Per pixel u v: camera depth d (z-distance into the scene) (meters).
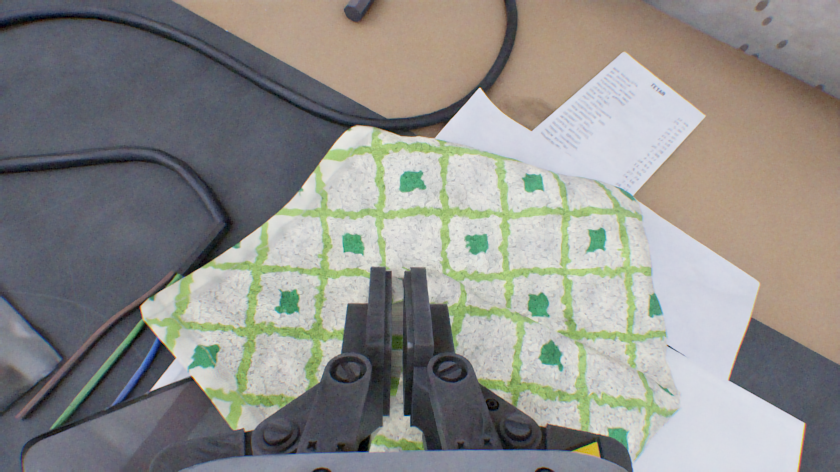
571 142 0.295
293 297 0.225
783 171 0.313
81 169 0.240
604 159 0.294
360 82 0.292
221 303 0.217
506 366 0.203
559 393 0.200
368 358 0.133
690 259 0.273
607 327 0.232
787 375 0.252
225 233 0.238
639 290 0.233
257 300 0.221
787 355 0.256
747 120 0.327
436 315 0.156
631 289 0.232
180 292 0.214
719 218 0.290
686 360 0.245
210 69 0.276
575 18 0.343
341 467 0.095
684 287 0.263
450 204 0.226
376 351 0.132
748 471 0.227
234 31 0.293
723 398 0.240
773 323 0.266
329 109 0.269
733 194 0.299
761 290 0.274
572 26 0.339
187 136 0.256
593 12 0.349
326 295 0.227
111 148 0.241
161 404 0.193
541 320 0.230
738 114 0.328
